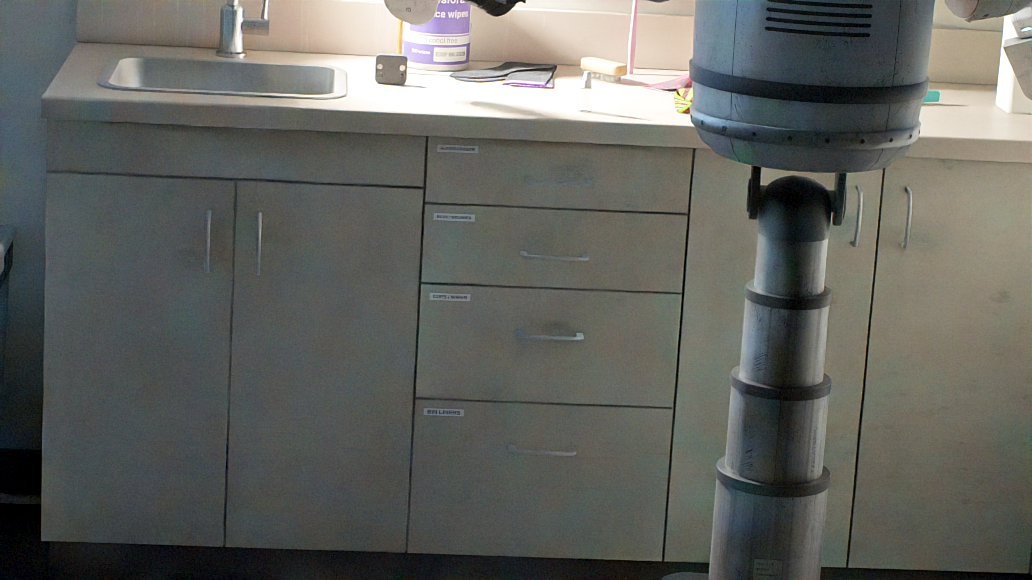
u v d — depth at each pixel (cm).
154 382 438.4
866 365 445.4
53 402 438.2
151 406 439.4
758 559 372.2
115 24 475.3
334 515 446.0
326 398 440.9
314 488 444.6
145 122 424.7
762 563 372.3
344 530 446.8
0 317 464.7
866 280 441.5
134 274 433.6
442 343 439.7
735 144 351.0
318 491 444.8
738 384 370.7
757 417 369.1
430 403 442.2
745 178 435.9
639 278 439.1
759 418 369.0
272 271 434.9
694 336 442.1
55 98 422.9
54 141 427.4
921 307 443.3
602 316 440.3
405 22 442.8
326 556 453.0
